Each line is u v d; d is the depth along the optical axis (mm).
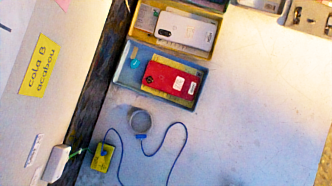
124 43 890
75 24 503
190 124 880
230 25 896
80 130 736
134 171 871
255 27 897
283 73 890
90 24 577
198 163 874
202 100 884
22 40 360
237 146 878
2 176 430
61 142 642
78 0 484
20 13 326
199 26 882
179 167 873
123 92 883
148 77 871
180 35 880
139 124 878
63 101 568
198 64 889
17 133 427
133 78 881
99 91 796
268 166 875
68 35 488
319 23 891
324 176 1711
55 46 451
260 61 892
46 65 442
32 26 372
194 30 881
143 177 870
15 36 330
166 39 879
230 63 890
